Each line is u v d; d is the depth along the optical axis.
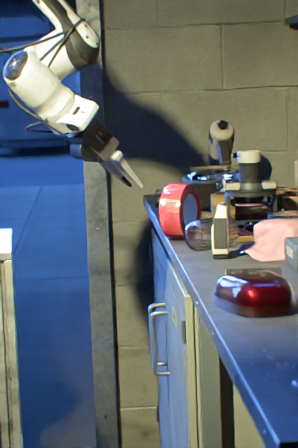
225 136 3.269
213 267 2.158
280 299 1.690
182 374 2.549
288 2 3.626
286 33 3.637
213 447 2.406
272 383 1.318
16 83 2.324
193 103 3.647
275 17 3.629
